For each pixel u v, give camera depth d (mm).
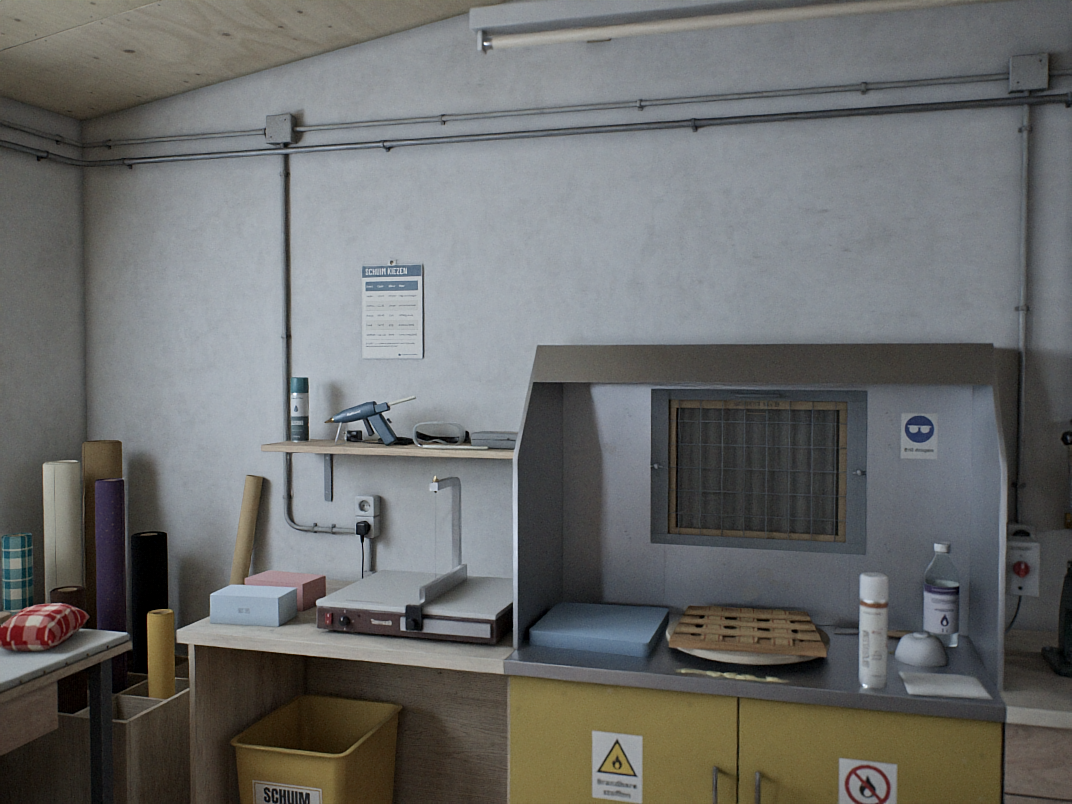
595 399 2788
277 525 3227
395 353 3078
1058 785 2021
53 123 3265
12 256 3106
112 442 3194
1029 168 2554
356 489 3141
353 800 2690
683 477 2737
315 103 3133
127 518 3395
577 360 2534
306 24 2879
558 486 2778
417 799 3104
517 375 2973
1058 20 2523
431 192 3031
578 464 2810
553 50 2905
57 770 2743
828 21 2682
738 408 2684
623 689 2276
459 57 2989
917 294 2643
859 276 2683
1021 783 2041
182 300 3300
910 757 2102
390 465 3104
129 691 2958
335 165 3121
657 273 2841
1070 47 2517
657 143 2827
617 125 2820
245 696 2866
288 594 2672
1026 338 2571
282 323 3172
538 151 2929
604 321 2890
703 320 2808
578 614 2609
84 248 3405
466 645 2445
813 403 2627
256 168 3202
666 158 2821
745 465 2698
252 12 2744
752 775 2199
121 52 2874
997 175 2576
